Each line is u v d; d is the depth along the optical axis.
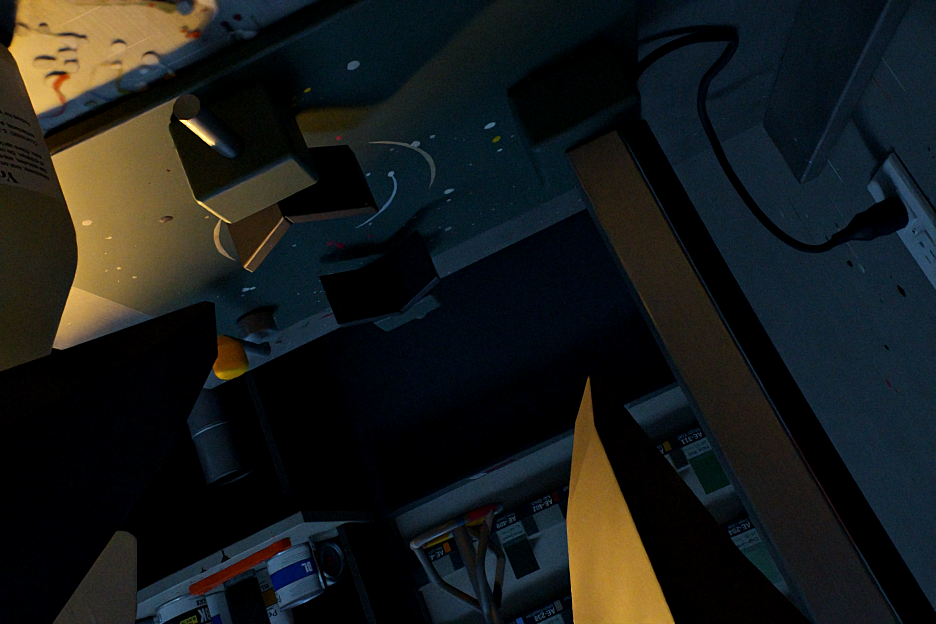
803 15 0.694
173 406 0.115
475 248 0.880
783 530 0.515
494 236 0.872
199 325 0.119
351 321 0.712
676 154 0.874
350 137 0.569
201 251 0.628
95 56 0.437
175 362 0.113
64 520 0.099
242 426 2.523
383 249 0.756
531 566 2.256
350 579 2.358
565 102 0.585
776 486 0.521
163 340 0.109
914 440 0.998
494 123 0.632
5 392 0.091
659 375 2.360
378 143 0.590
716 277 0.569
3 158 0.361
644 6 0.599
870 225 0.720
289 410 2.158
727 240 1.376
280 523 1.908
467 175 0.691
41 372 0.096
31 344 0.339
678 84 0.731
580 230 2.503
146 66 0.456
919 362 0.871
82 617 0.309
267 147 0.465
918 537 1.176
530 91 0.592
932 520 1.084
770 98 0.843
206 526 2.471
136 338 0.108
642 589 0.082
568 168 0.619
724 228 1.358
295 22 0.462
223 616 2.266
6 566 0.092
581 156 0.595
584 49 0.592
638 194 0.581
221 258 0.650
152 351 0.106
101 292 0.625
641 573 0.083
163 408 0.113
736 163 1.134
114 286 0.625
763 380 0.552
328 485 2.184
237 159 0.467
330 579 2.240
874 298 0.900
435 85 0.555
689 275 0.561
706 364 0.545
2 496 0.087
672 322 0.555
